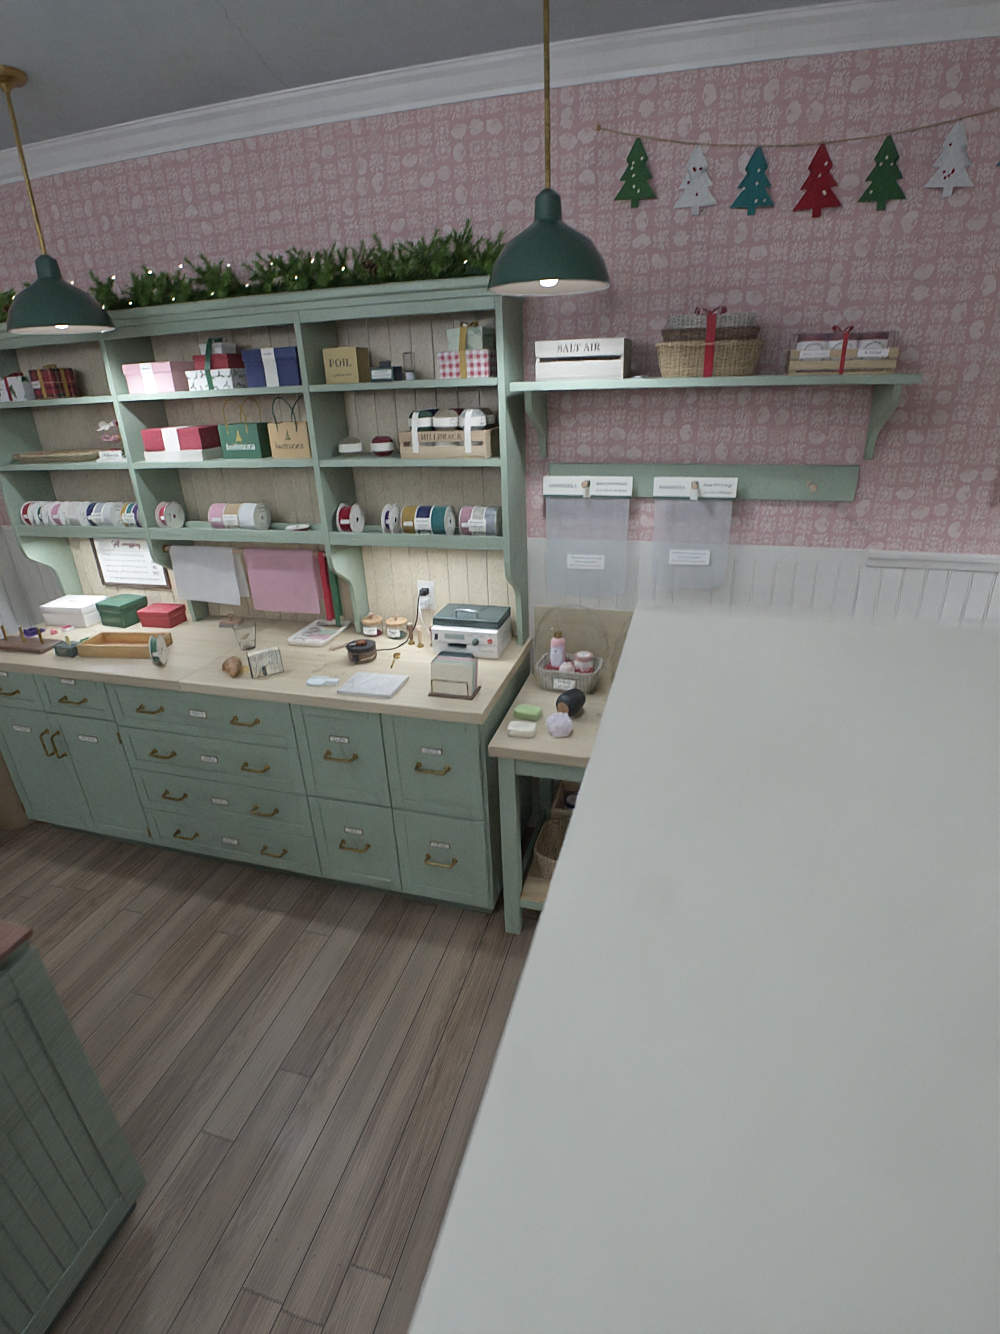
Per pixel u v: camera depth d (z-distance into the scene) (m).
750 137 1.765
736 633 0.287
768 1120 0.100
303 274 2.027
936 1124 0.098
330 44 1.707
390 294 1.946
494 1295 0.081
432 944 2.337
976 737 0.201
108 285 2.237
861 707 0.221
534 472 2.303
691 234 1.896
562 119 1.865
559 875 0.152
